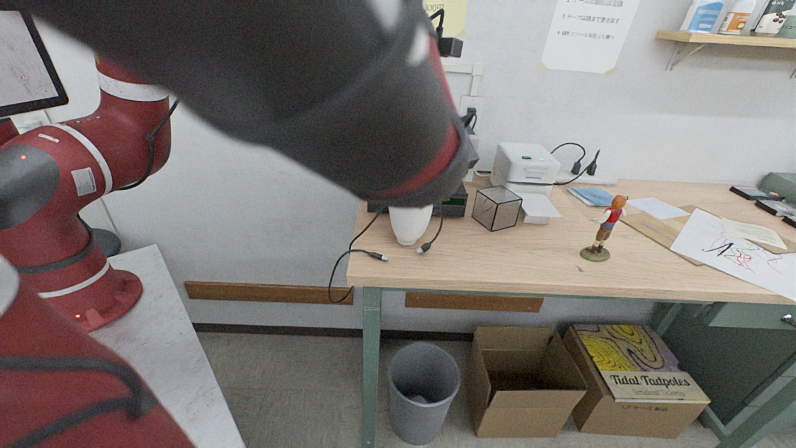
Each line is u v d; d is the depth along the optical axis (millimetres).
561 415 1179
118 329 706
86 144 581
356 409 1310
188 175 1149
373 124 137
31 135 547
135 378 205
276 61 93
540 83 994
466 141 218
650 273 720
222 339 1542
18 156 522
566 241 805
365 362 870
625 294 689
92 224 1254
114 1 69
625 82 993
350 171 164
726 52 952
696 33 814
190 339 695
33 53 575
